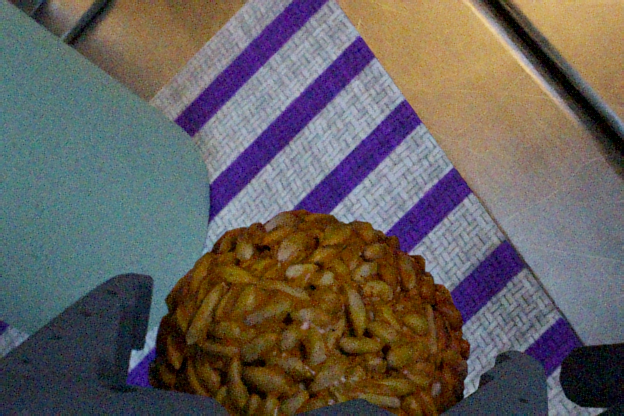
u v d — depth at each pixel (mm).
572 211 393
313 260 273
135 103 424
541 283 391
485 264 397
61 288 407
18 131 376
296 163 431
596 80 402
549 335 383
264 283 269
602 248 387
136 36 474
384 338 269
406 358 270
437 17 429
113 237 408
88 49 482
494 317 391
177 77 459
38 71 384
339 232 279
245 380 265
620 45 402
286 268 272
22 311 412
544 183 399
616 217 388
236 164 440
